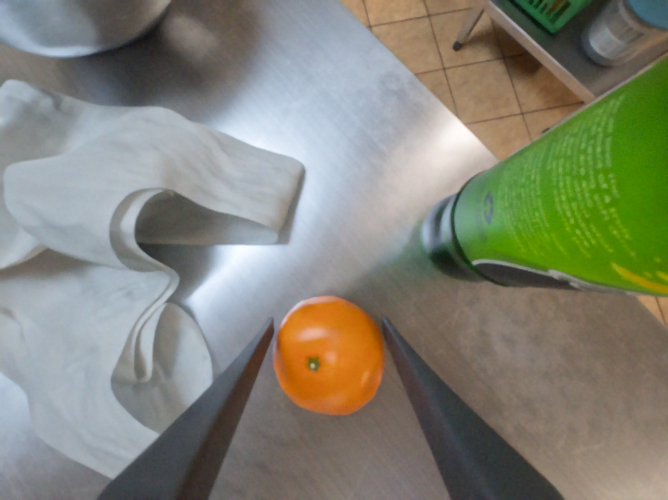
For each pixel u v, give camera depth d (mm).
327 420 172
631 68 921
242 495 166
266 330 139
